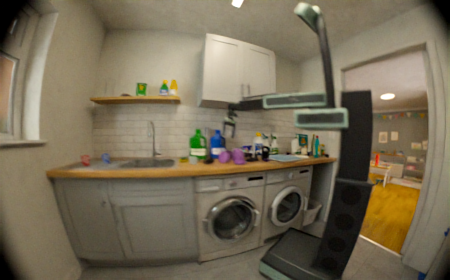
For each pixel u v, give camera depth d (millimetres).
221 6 940
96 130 1066
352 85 2244
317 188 1686
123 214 753
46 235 413
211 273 892
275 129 1794
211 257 1025
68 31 509
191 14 1019
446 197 392
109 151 1135
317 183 1692
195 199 938
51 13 351
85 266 643
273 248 891
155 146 1307
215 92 1161
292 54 1661
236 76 1214
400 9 473
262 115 1708
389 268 593
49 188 513
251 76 1267
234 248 1097
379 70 1444
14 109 328
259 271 910
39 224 387
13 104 320
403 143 2786
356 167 544
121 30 1022
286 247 885
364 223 1286
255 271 913
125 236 753
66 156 698
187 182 892
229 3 905
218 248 1038
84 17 604
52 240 446
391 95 2074
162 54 1232
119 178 731
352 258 842
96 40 856
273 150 1604
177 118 1362
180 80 1336
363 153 518
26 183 353
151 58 1197
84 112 904
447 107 391
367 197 481
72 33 552
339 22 895
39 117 445
